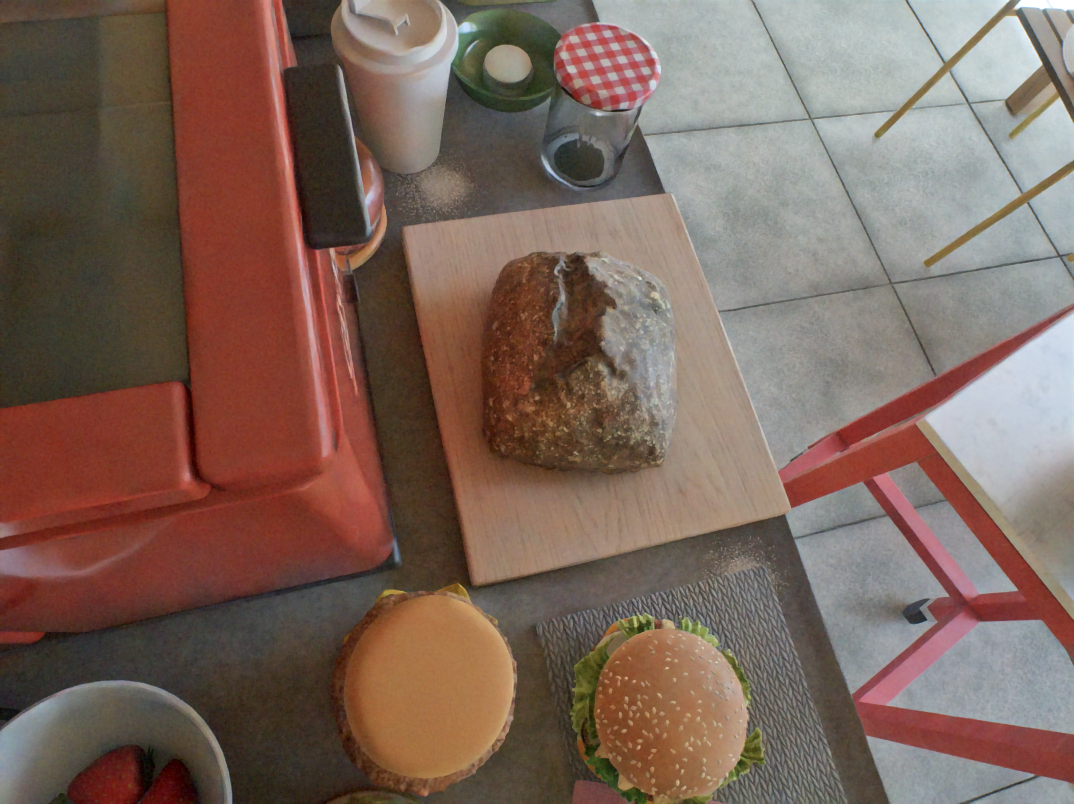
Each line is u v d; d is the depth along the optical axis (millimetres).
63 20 260
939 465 685
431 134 531
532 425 413
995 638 1425
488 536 442
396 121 498
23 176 317
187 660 411
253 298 189
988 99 2062
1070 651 649
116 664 405
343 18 443
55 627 332
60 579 230
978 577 1472
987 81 2093
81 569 223
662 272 537
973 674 1390
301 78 231
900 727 985
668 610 454
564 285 437
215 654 414
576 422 407
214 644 416
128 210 356
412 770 325
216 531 216
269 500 195
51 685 397
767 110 1924
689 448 483
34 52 270
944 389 1050
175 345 343
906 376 1644
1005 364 708
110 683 353
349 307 376
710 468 479
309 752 401
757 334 1634
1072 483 664
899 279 1754
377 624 354
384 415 485
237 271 192
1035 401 695
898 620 1413
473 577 432
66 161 315
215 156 206
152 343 342
